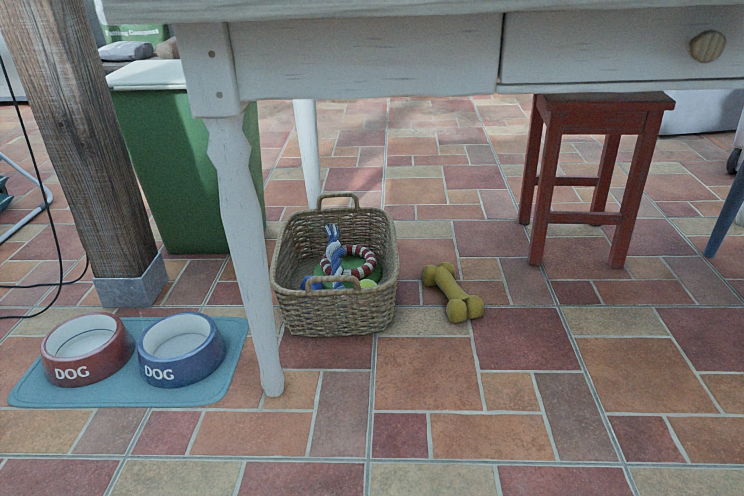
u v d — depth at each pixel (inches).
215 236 60.38
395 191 74.63
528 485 35.30
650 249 59.38
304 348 47.53
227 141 31.06
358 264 56.80
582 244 60.81
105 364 44.82
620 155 82.68
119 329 46.54
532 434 38.75
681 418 39.51
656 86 28.53
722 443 37.56
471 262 58.46
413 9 24.71
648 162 49.97
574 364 44.63
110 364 45.15
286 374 44.85
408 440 38.69
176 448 38.86
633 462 36.55
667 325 48.41
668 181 74.10
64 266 60.86
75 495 35.93
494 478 35.87
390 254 53.58
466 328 49.05
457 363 45.22
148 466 37.65
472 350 46.58
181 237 60.67
